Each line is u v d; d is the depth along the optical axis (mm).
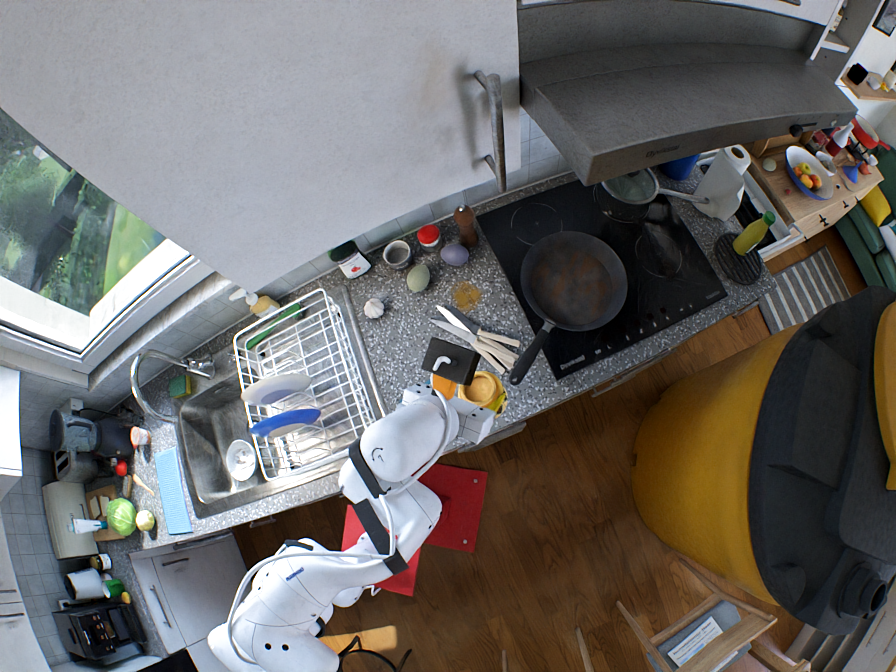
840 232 1663
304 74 228
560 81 306
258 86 217
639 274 965
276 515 1811
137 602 870
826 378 579
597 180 317
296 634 325
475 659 1516
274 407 919
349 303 1040
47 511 823
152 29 118
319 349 998
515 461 1761
